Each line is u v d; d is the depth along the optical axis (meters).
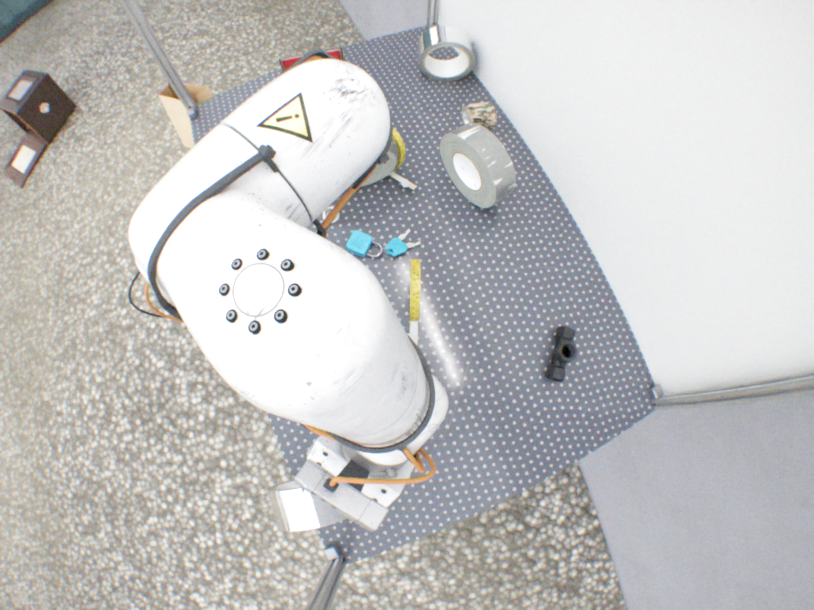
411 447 0.346
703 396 0.436
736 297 0.354
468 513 0.537
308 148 0.184
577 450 0.558
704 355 0.439
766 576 0.385
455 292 0.627
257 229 0.150
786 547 0.346
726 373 0.401
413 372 0.222
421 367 0.251
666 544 0.776
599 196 0.561
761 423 0.428
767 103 0.218
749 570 0.439
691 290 0.433
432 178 0.681
